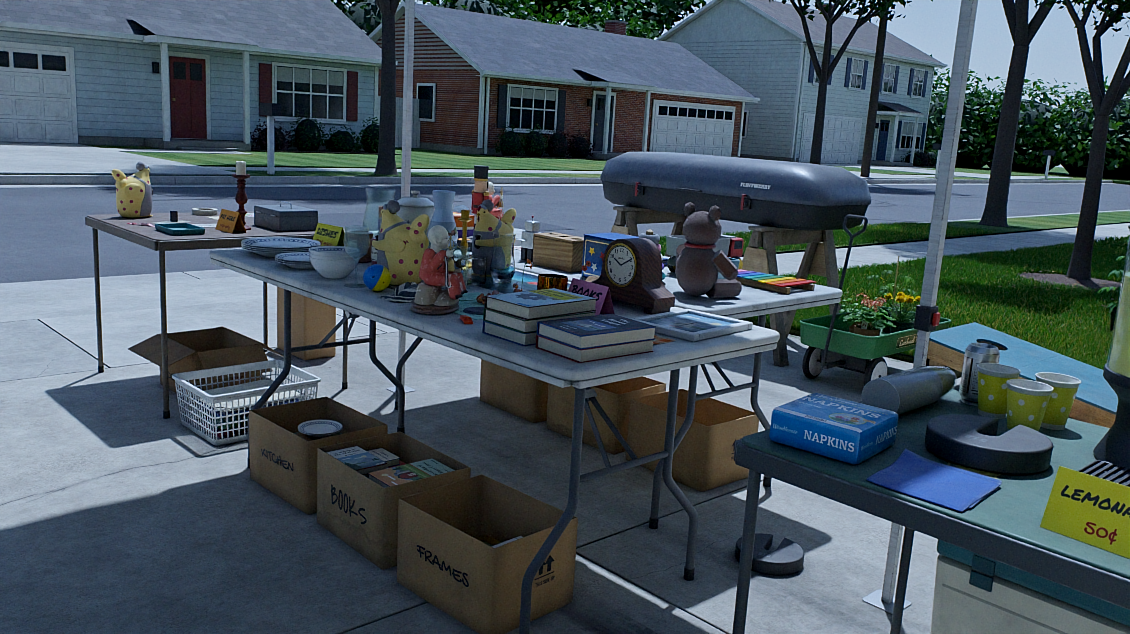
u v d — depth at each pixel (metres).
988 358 1.898
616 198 5.960
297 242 3.285
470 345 2.145
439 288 2.419
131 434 3.514
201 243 3.651
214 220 4.207
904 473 1.491
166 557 2.587
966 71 2.282
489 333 2.191
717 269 2.792
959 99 2.285
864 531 3.031
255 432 3.103
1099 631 1.915
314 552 2.667
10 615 2.256
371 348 3.504
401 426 3.662
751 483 1.639
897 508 1.413
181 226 3.862
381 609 2.383
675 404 2.435
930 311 2.383
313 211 4.043
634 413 3.497
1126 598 1.193
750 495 1.643
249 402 3.488
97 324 4.228
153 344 4.003
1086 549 1.260
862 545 2.926
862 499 1.455
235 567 2.554
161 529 2.754
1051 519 1.316
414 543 2.447
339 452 2.829
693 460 3.294
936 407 1.897
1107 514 1.268
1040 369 4.456
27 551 2.575
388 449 2.982
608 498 3.177
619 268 2.600
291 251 3.089
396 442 2.997
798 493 3.321
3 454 3.249
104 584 2.425
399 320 2.352
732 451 3.352
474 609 2.298
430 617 2.359
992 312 6.859
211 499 2.982
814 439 1.566
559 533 2.224
